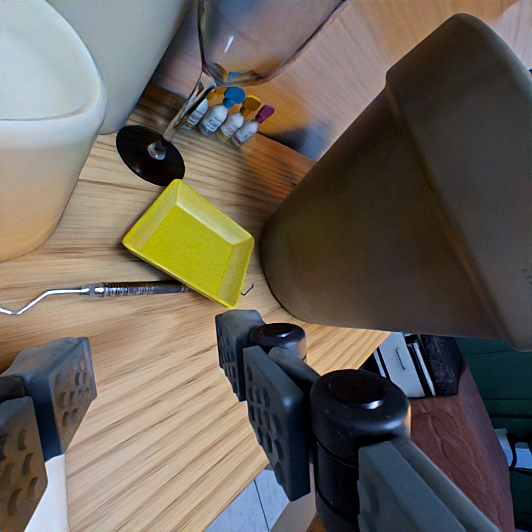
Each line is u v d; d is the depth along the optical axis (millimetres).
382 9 277
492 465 1544
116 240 172
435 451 1599
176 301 188
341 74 349
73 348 59
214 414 179
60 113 94
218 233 230
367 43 313
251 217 287
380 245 160
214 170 270
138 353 158
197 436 166
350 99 404
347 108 423
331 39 294
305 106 389
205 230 222
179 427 160
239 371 60
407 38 323
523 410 2443
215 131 295
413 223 142
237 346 60
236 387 62
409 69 146
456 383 1606
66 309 139
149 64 156
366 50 323
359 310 202
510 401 2501
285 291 248
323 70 333
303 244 212
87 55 90
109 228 171
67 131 74
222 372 195
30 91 92
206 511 154
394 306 177
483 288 127
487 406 2621
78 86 93
